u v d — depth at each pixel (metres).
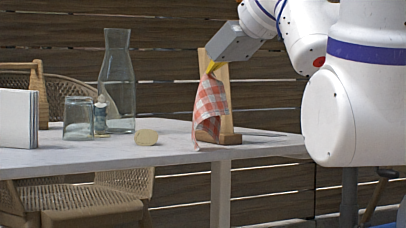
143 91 3.765
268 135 2.341
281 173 4.289
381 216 4.742
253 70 4.135
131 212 2.818
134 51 3.723
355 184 2.970
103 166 1.817
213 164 2.522
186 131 2.429
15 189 2.624
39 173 1.725
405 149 1.504
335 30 1.493
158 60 3.801
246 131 2.463
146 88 3.774
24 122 1.966
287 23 1.737
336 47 1.486
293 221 4.413
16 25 3.387
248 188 4.165
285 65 4.257
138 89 3.749
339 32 1.481
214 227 2.527
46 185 3.124
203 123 2.057
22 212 2.627
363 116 1.459
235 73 4.069
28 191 3.007
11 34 3.377
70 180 3.575
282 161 4.287
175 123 2.659
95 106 2.241
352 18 1.472
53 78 3.229
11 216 2.693
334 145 1.471
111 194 2.977
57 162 1.768
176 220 3.917
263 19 1.837
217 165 2.510
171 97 3.857
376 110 1.467
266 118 4.205
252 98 4.144
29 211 2.648
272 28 1.852
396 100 1.468
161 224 3.868
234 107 4.081
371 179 4.692
